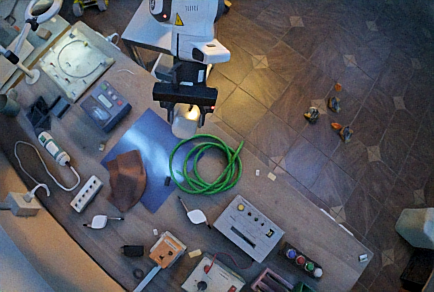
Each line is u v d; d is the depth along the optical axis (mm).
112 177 858
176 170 865
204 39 476
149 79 955
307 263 753
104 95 881
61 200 842
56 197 843
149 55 1930
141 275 786
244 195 864
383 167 1764
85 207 839
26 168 864
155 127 908
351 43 2015
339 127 1783
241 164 879
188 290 718
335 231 839
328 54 1976
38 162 871
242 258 815
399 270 1579
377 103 1887
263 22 2029
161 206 849
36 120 889
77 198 821
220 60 473
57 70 948
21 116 912
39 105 907
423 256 1489
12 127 900
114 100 874
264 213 851
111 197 846
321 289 790
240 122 1818
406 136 1829
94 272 741
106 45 990
